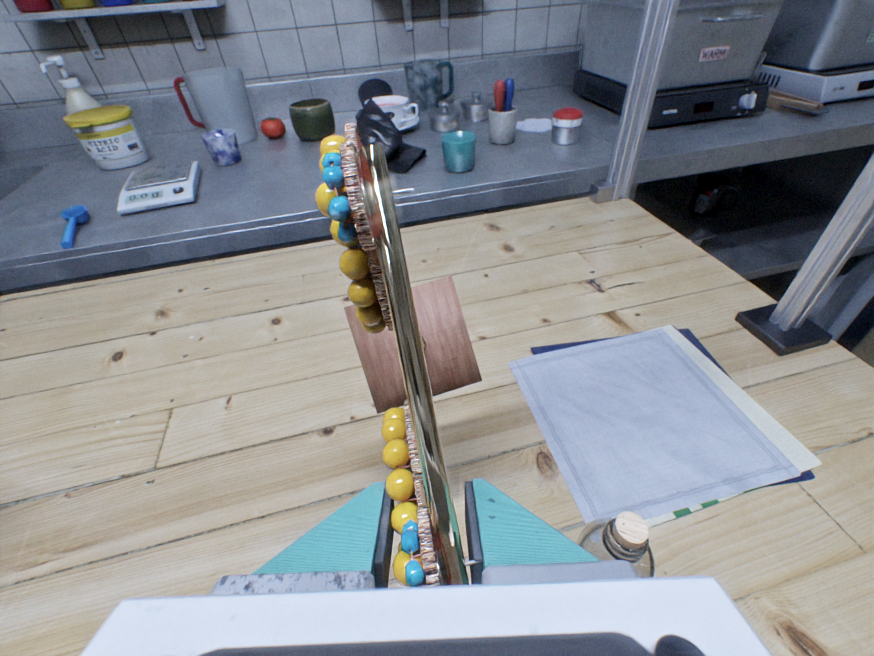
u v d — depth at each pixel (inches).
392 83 45.64
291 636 2.06
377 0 41.26
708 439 13.27
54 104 39.97
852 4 35.28
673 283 19.85
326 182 3.03
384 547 3.55
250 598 2.26
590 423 13.95
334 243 24.39
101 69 39.23
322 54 42.91
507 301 19.43
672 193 60.15
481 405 14.95
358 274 3.83
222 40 40.15
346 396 15.58
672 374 15.38
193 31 39.02
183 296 21.05
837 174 53.54
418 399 3.29
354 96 45.50
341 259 3.80
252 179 32.17
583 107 42.78
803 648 9.37
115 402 15.92
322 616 2.16
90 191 31.95
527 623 2.12
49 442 14.67
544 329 17.84
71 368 17.47
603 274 20.69
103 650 2.01
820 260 14.70
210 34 39.65
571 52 48.36
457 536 3.37
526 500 12.25
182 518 12.35
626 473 12.55
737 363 15.85
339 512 3.88
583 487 12.34
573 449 13.26
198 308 20.22
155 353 17.92
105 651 2.00
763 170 62.91
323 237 29.50
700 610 2.17
